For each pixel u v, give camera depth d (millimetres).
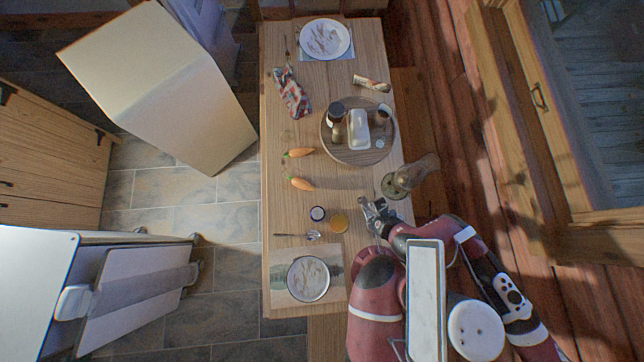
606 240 610
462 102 1185
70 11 1922
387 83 1147
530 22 869
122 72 969
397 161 1047
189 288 1569
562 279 761
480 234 1140
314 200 991
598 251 629
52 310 747
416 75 1519
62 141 1373
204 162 1538
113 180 1730
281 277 906
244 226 1681
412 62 1738
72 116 1441
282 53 1169
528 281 874
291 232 955
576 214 739
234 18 2136
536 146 813
